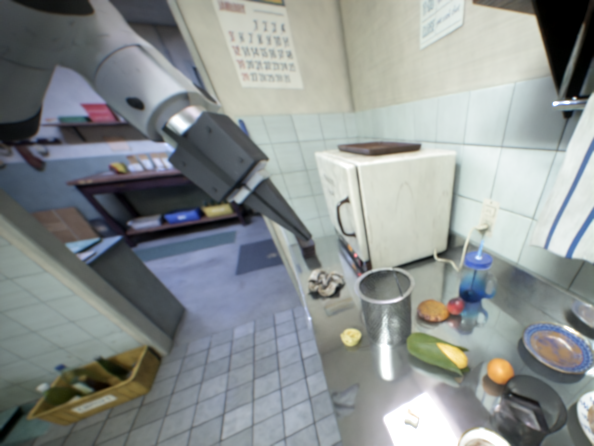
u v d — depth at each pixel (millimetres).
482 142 624
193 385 1396
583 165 338
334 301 680
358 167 558
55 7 181
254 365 1494
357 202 605
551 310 579
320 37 1109
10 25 167
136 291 1534
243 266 2581
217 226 3735
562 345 506
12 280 1060
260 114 1156
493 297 661
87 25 206
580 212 360
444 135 743
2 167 2729
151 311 1602
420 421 397
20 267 1050
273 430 1165
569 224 380
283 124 1217
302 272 824
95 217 3310
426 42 684
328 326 596
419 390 443
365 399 433
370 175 580
